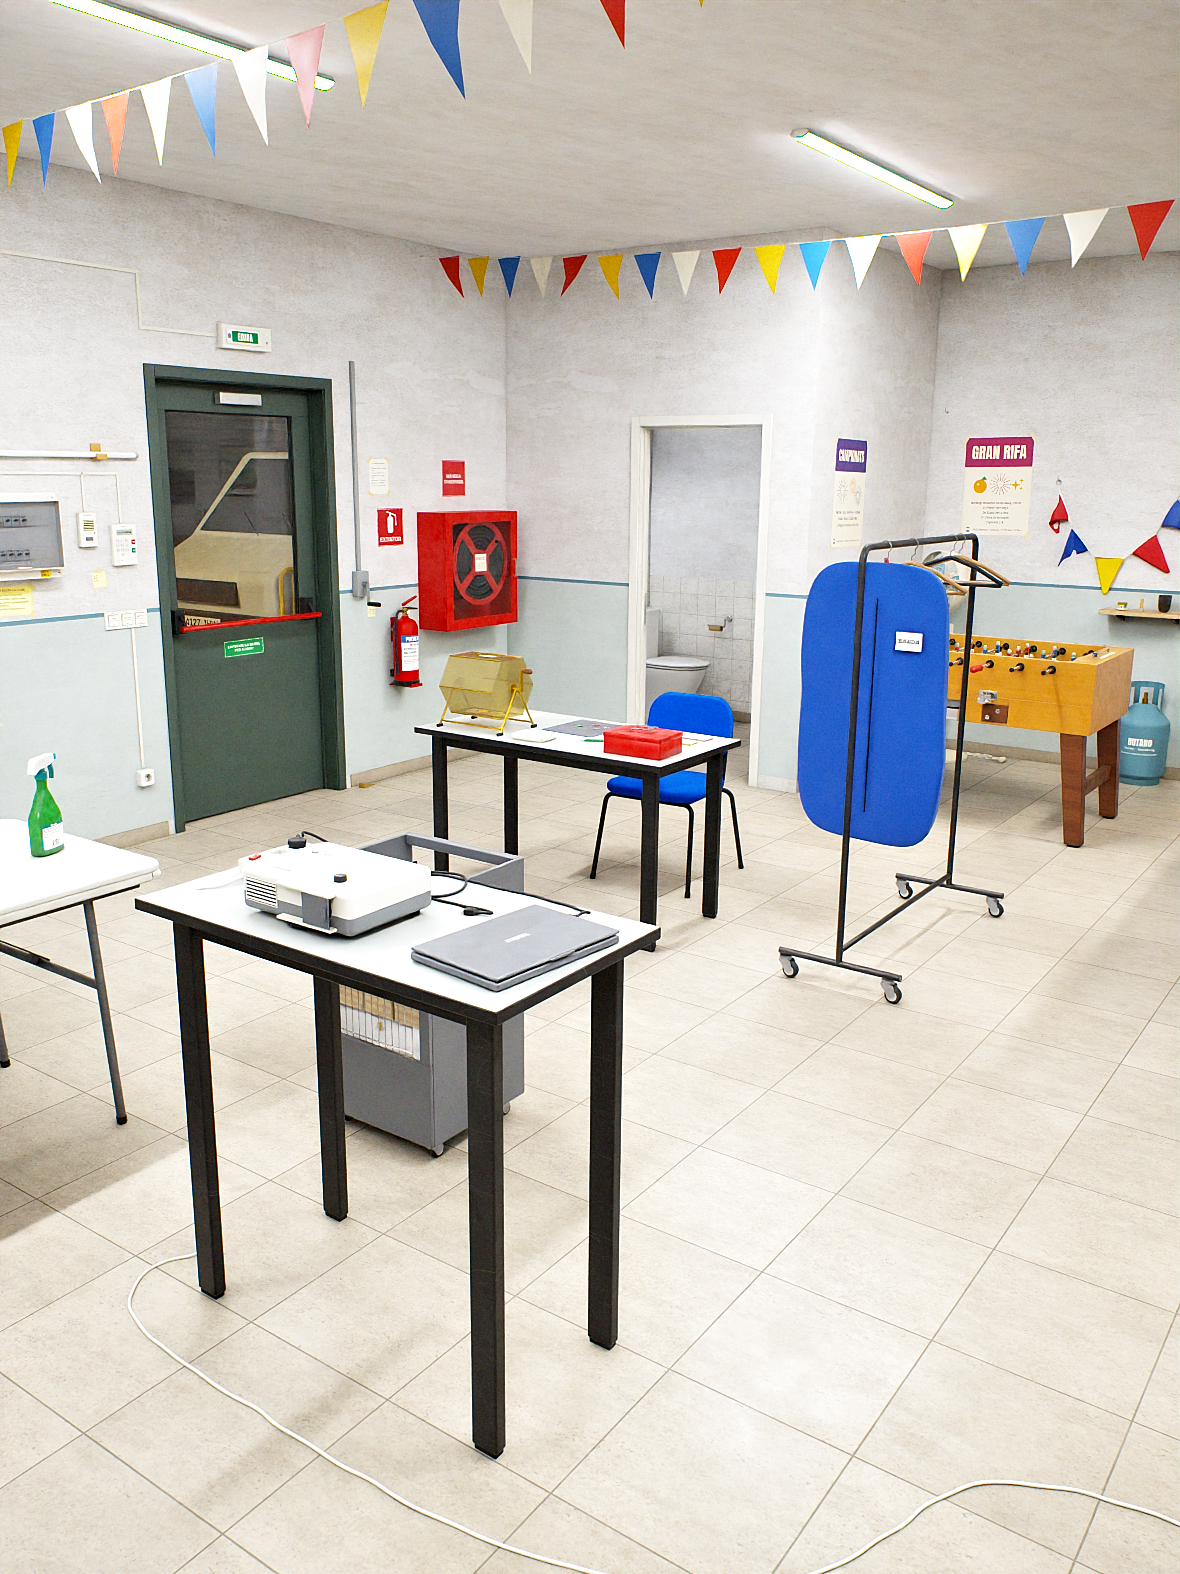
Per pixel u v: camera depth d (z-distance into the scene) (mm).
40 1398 2490
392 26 3646
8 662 5495
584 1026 4182
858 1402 2501
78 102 4437
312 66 2895
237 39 3769
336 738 7147
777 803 7027
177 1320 2722
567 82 4155
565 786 7361
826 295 6675
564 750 4834
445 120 4621
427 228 6694
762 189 5697
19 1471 2309
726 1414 2465
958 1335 2698
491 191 5791
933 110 4435
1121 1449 2386
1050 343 7607
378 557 7210
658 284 7148
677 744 4771
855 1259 2956
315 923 2355
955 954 4840
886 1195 3219
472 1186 2239
